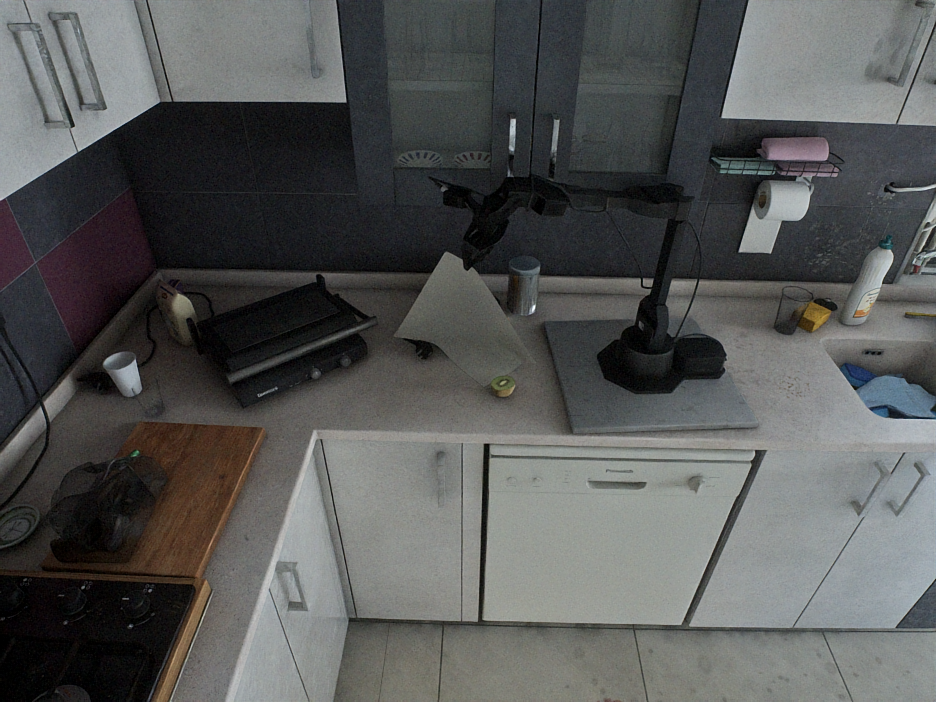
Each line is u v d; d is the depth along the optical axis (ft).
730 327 5.367
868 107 3.766
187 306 4.887
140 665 2.735
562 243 5.565
